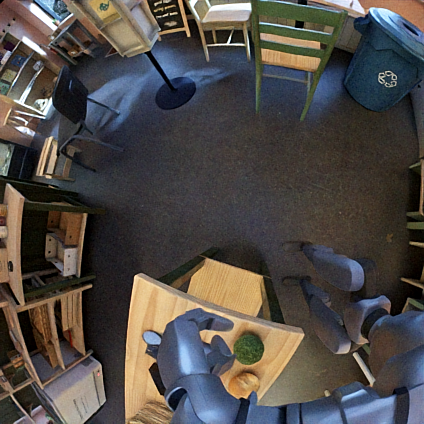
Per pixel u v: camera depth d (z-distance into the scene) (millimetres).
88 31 1304
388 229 888
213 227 1157
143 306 367
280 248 1062
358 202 955
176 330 161
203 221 1173
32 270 1025
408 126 823
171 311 351
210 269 823
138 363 370
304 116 990
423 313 144
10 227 613
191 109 1231
